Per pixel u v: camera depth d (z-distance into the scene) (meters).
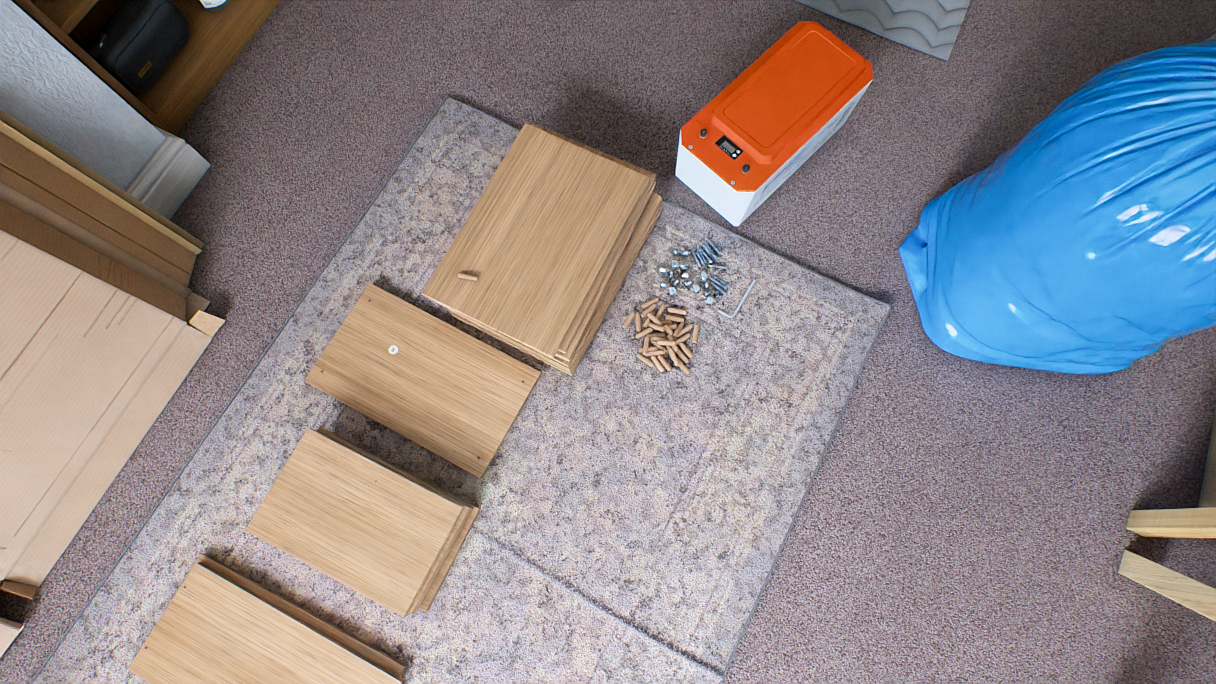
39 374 1.154
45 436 1.198
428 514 1.203
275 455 1.321
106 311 1.215
